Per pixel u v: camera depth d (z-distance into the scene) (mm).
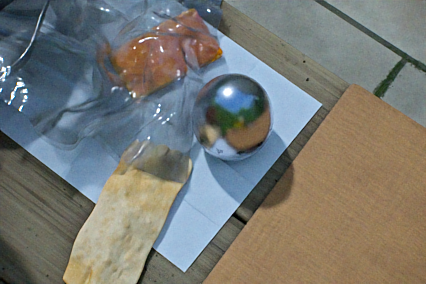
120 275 818
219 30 898
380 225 837
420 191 847
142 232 826
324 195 845
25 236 836
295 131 867
